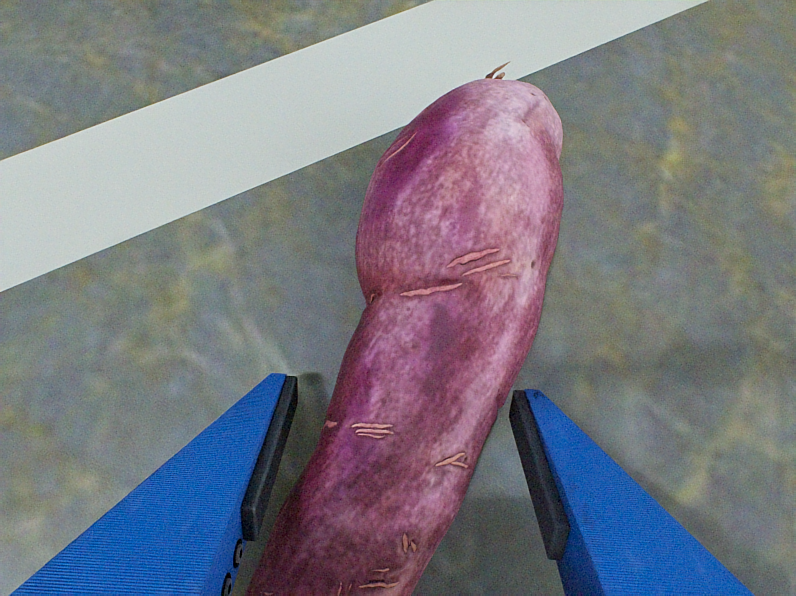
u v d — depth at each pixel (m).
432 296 0.089
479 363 0.088
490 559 0.102
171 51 0.140
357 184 0.128
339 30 0.144
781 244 0.126
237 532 0.072
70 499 0.103
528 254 0.091
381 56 0.141
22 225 0.122
